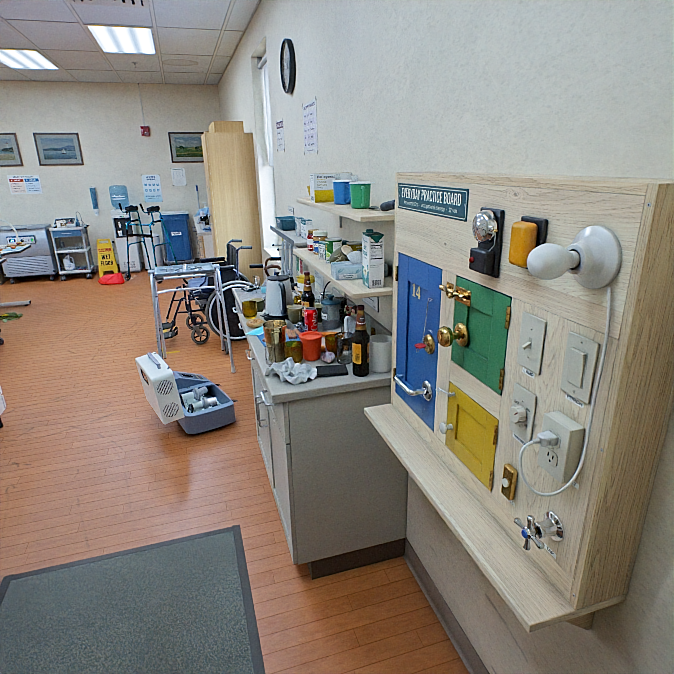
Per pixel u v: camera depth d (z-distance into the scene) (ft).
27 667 5.696
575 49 3.130
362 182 6.049
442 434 4.643
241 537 7.613
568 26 3.161
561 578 3.231
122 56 18.524
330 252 7.232
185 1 12.372
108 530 7.822
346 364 6.485
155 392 9.665
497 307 3.552
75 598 6.590
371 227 6.940
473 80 4.211
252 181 16.830
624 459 2.799
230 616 6.281
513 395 3.464
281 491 7.152
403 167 5.723
